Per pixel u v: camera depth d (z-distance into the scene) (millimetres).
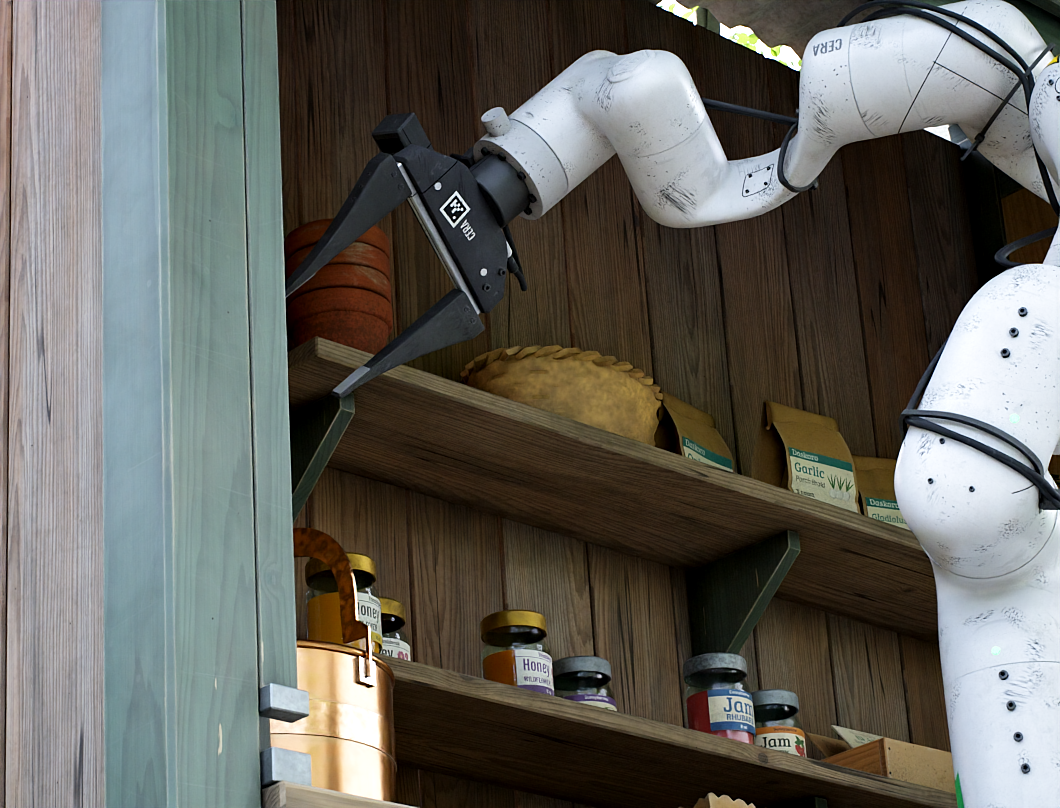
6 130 2068
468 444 2865
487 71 3272
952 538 1881
